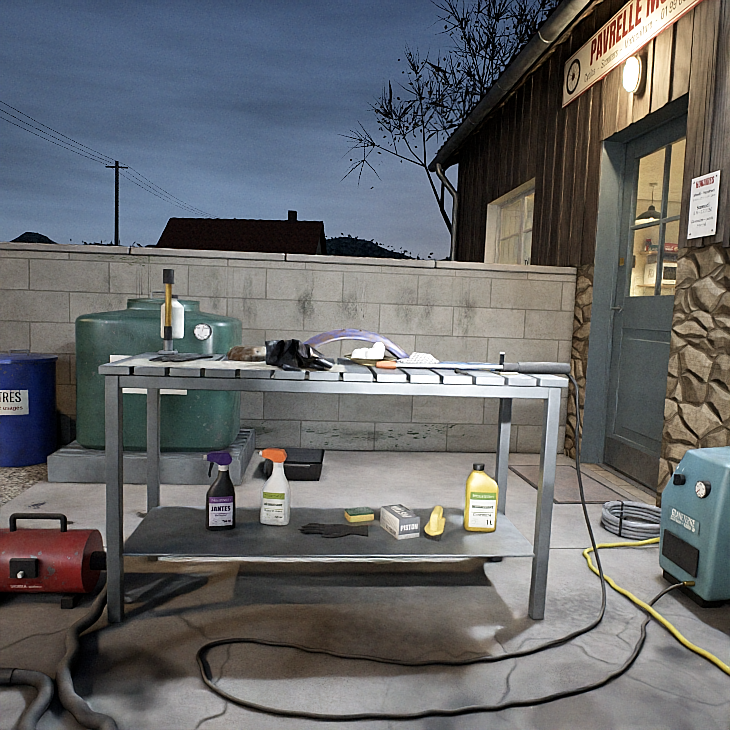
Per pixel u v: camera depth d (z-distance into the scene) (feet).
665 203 10.985
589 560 7.677
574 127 13.533
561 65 14.424
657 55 10.264
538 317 13.392
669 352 10.674
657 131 11.192
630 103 11.085
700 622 6.276
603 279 12.591
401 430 13.378
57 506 9.019
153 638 5.610
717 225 8.623
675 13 9.587
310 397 13.123
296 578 6.991
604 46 12.030
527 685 5.118
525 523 9.118
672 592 6.959
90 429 10.440
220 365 5.978
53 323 12.486
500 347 13.385
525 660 5.493
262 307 12.835
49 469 10.146
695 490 6.732
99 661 5.203
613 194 12.425
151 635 5.659
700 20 9.088
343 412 13.221
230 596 6.492
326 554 6.049
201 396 10.533
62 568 5.990
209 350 10.487
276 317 12.883
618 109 11.596
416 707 4.783
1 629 5.621
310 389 5.803
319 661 5.363
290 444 13.189
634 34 10.865
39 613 5.947
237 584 6.778
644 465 11.328
